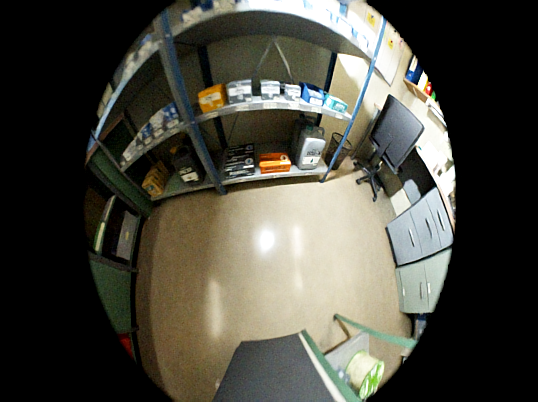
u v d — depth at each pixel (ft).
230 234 2.285
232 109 1.221
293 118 2.626
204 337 1.155
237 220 2.443
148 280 1.374
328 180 3.084
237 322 1.445
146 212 2.124
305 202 2.699
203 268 1.884
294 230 2.363
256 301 1.679
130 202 1.409
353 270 1.848
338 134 2.906
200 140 1.435
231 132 2.659
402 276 1.160
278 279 1.891
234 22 0.439
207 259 1.986
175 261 1.837
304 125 2.134
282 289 1.797
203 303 1.530
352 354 0.465
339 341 1.096
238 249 2.144
